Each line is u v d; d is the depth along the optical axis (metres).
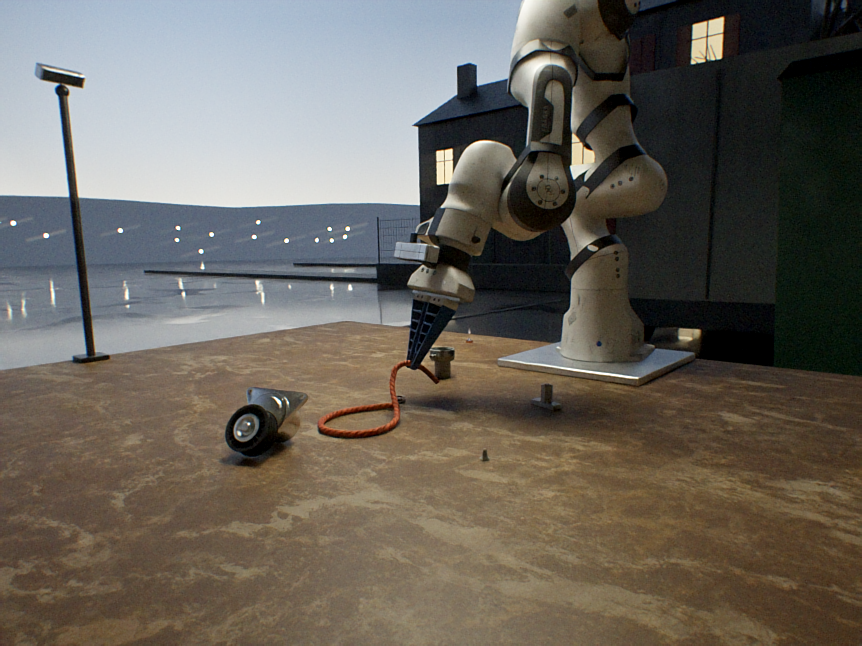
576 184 1.154
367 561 0.478
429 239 0.999
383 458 0.707
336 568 0.469
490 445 0.744
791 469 0.648
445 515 0.556
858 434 0.757
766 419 0.827
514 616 0.404
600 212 1.147
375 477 0.650
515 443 0.750
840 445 0.719
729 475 0.635
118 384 1.122
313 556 0.488
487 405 0.926
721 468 0.655
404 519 0.550
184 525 0.547
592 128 1.103
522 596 0.427
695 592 0.427
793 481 0.617
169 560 0.486
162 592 0.441
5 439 0.808
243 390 1.056
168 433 0.819
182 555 0.493
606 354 1.159
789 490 0.595
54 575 0.467
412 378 1.122
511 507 0.570
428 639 0.383
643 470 0.654
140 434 0.817
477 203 0.934
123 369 1.262
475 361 1.269
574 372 1.102
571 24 0.947
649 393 0.978
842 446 0.715
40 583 0.456
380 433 0.800
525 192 0.858
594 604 0.416
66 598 0.436
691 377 1.084
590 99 1.099
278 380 1.128
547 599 0.423
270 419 0.716
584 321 1.174
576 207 1.167
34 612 0.420
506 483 0.627
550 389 0.902
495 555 0.483
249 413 0.724
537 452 0.716
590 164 1.161
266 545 0.507
